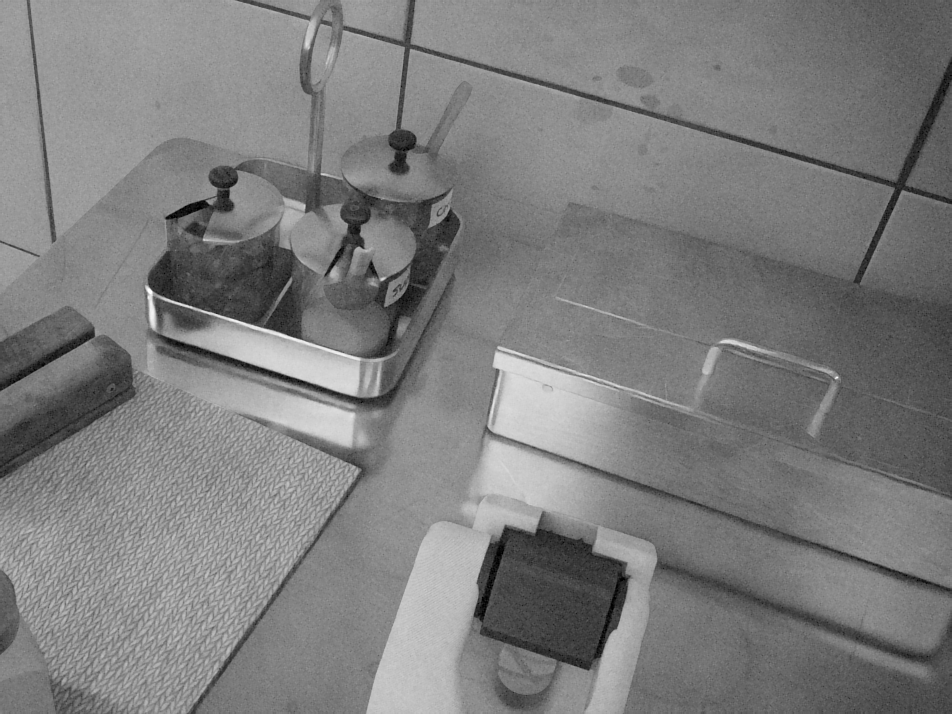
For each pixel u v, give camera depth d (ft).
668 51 2.314
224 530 2.075
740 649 1.938
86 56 3.042
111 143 3.187
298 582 2.018
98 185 3.308
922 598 2.016
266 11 2.704
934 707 1.866
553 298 2.214
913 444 1.969
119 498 2.120
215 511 2.104
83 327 2.271
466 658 1.121
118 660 1.886
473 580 1.028
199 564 2.022
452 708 0.983
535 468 2.210
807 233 2.402
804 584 2.033
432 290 2.392
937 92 2.125
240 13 2.740
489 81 2.542
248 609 1.960
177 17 2.832
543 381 2.109
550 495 2.164
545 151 2.580
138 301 2.519
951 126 2.142
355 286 2.237
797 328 2.164
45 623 1.931
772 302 2.214
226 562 2.026
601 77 2.414
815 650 1.939
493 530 1.111
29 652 1.645
